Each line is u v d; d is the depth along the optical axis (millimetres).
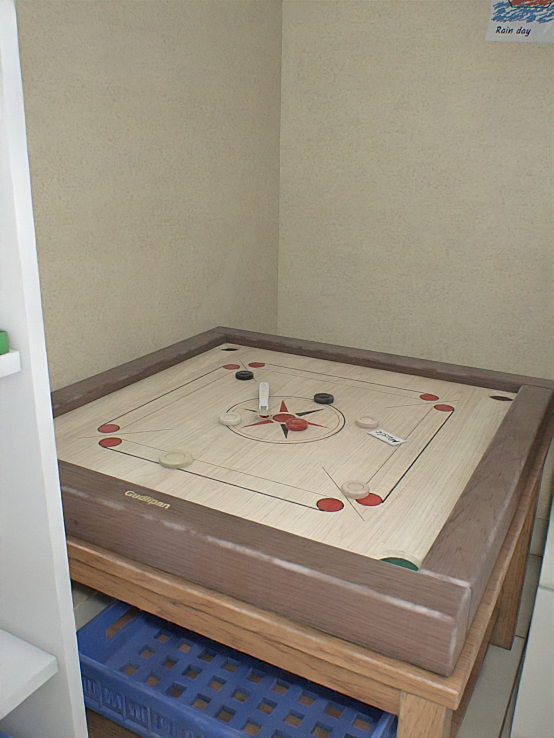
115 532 676
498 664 1155
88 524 694
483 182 1320
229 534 618
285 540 610
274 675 1000
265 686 978
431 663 529
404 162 1387
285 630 584
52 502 607
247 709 936
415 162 1376
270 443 854
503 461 772
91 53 972
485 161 1308
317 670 606
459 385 1078
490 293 1374
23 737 748
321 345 1225
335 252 1520
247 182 1417
